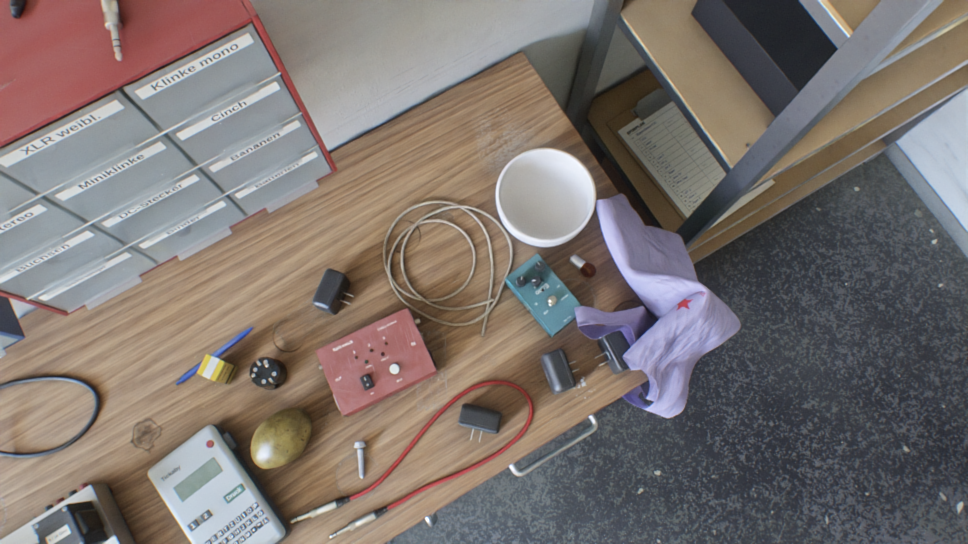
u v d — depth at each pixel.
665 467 1.906
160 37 0.580
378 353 1.038
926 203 2.086
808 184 1.983
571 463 1.909
